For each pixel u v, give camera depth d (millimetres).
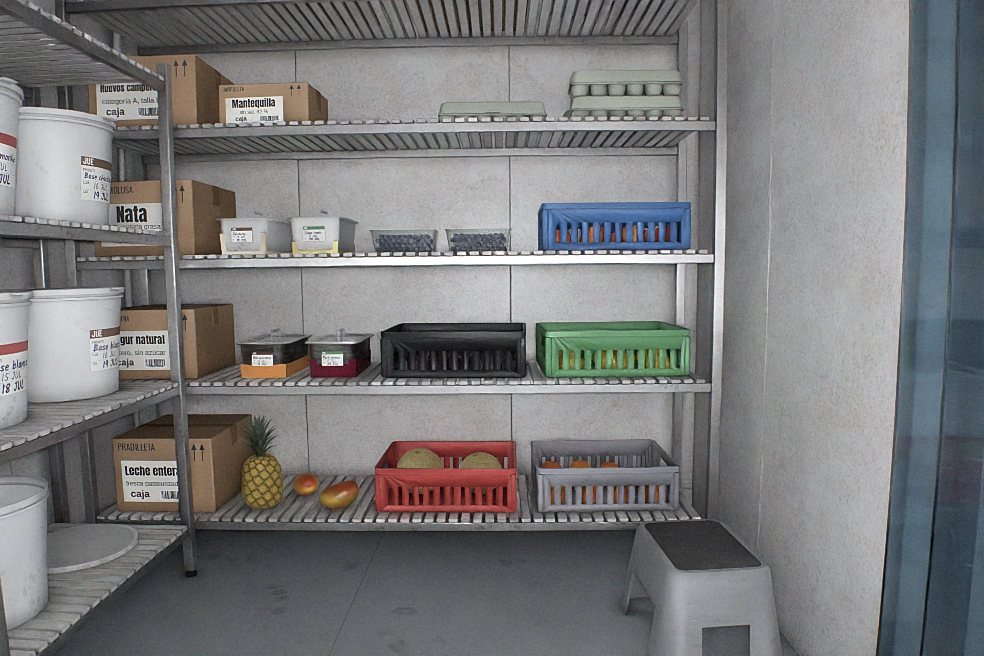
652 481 1834
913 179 988
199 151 2035
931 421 1001
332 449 2210
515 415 2190
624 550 1944
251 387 1773
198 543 2006
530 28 1961
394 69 2083
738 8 1712
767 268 1562
